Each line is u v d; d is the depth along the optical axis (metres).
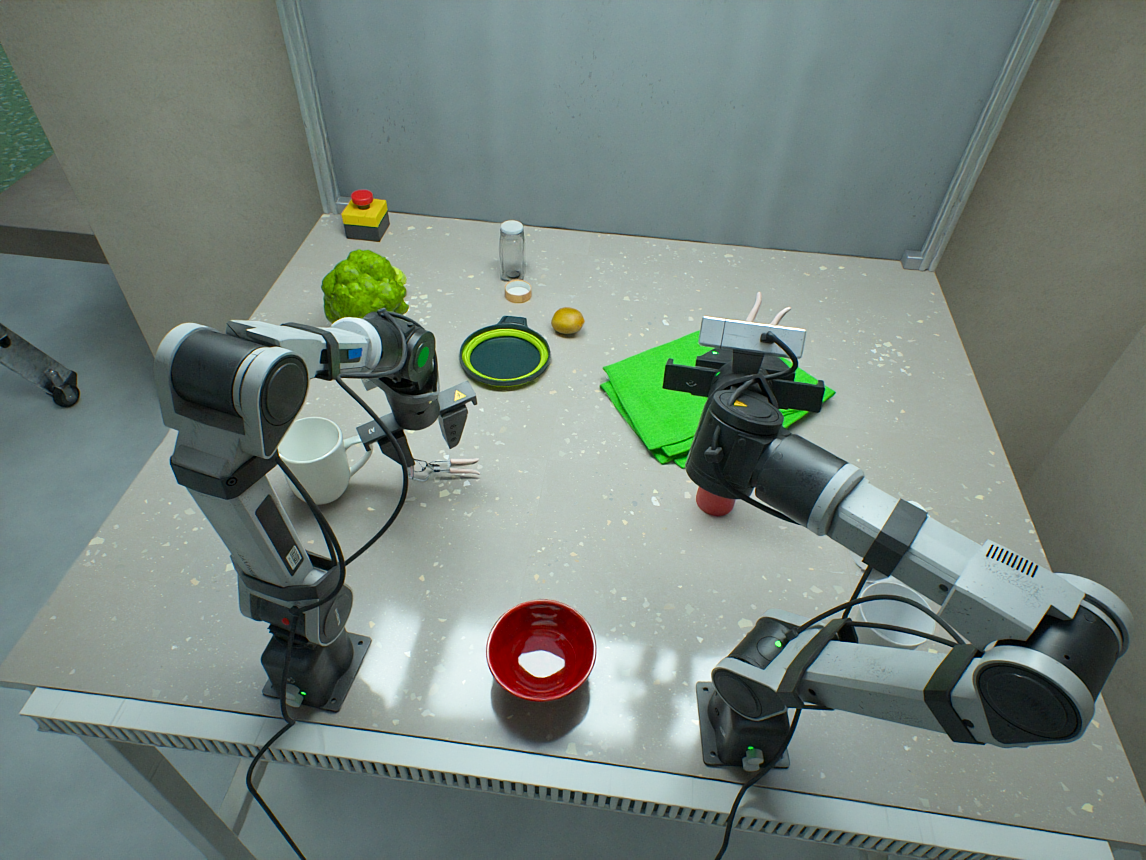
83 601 0.891
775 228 1.458
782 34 1.218
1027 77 1.375
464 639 0.871
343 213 1.426
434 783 0.800
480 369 1.202
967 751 0.801
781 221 1.447
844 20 1.194
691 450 0.625
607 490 1.037
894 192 1.382
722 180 1.403
